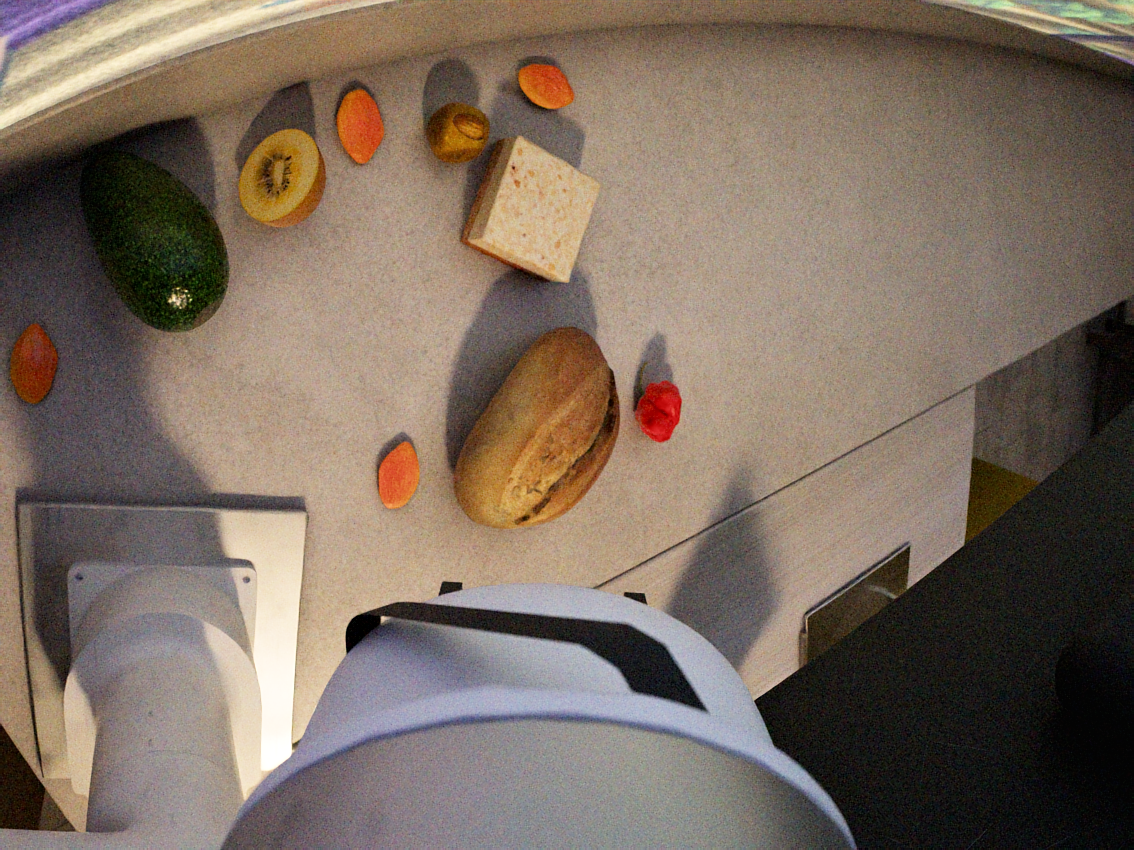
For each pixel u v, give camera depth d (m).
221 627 0.387
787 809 0.051
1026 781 0.141
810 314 0.598
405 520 0.501
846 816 0.153
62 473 0.383
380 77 0.376
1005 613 0.190
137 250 0.302
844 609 0.778
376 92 0.379
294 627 0.483
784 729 0.182
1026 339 0.797
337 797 0.051
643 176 0.477
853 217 0.579
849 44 0.503
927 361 0.703
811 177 0.541
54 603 0.399
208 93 0.302
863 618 0.806
